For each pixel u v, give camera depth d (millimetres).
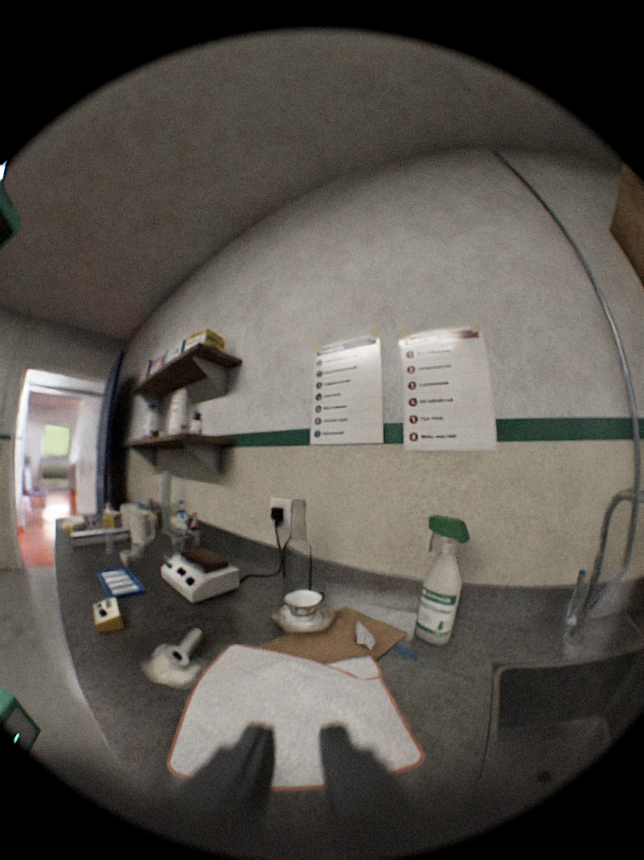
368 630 417
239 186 756
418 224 544
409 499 535
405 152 523
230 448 889
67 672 487
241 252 1054
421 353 538
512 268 403
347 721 193
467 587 423
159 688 200
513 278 405
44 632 641
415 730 161
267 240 941
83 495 2687
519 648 262
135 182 531
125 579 488
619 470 263
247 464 830
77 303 1332
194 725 154
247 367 880
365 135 465
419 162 522
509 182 341
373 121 381
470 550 446
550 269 340
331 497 645
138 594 444
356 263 659
